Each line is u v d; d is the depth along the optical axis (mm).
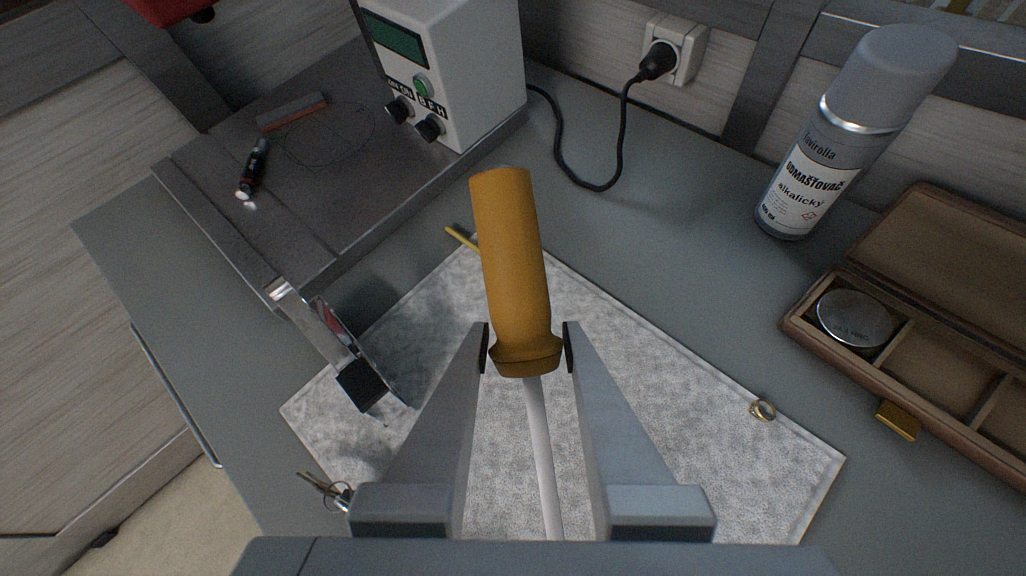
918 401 363
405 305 490
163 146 763
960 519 337
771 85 509
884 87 319
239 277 545
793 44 465
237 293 533
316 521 392
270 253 519
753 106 541
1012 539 328
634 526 106
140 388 999
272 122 630
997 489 344
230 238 540
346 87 669
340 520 390
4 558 998
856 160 369
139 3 365
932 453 360
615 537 108
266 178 587
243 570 97
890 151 483
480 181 194
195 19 435
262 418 448
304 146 611
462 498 136
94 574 1137
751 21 478
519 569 95
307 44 887
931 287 395
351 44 729
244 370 478
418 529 110
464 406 155
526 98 591
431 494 115
